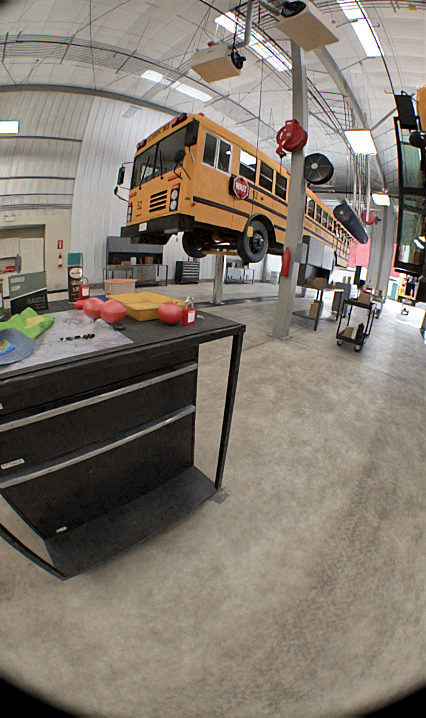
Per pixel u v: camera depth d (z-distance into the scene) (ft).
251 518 3.108
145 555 2.269
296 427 5.543
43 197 16.744
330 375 8.589
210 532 2.818
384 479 3.644
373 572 1.770
